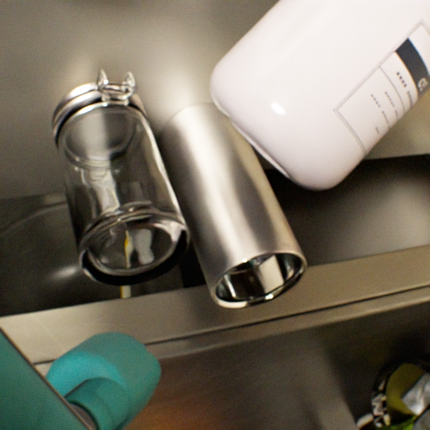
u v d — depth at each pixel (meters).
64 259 0.939
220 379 0.344
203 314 0.317
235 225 0.270
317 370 0.387
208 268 0.274
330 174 0.239
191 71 0.300
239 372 0.345
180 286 1.086
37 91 0.279
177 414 0.372
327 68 0.221
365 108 0.227
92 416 0.117
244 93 0.228
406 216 0.768
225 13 0.278
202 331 0.311
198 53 0.292
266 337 0.316
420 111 0.383
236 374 0.346
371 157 0.407
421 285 0.357
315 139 0.226
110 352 0.137
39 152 0.311
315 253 1.027
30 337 0.290
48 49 0.263
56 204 1.000
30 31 0.253
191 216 0.291
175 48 0.286
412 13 0.218
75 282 0.936
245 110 0.229
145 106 0.309
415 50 0.223
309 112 0.222
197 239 0.284
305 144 0.226
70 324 0.299
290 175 0.246
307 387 0.410
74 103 0.278
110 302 0.312
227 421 0.416
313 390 0.421
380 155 0.409
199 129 0.308
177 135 0.313
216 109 0.319
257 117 0.227
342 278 0.350
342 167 0.240
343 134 0.229
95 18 0.258
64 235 0.963
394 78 0.226
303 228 1.060
